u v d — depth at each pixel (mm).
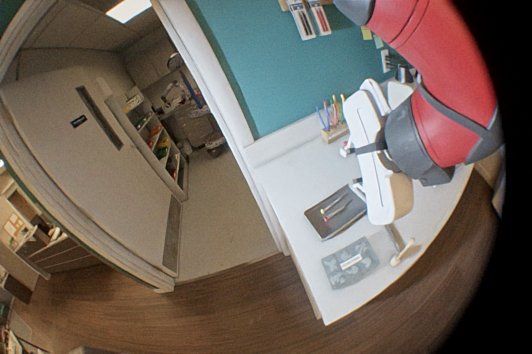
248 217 1651
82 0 651
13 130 514
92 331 1086
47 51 855
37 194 626
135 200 1416
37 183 632
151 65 2604
